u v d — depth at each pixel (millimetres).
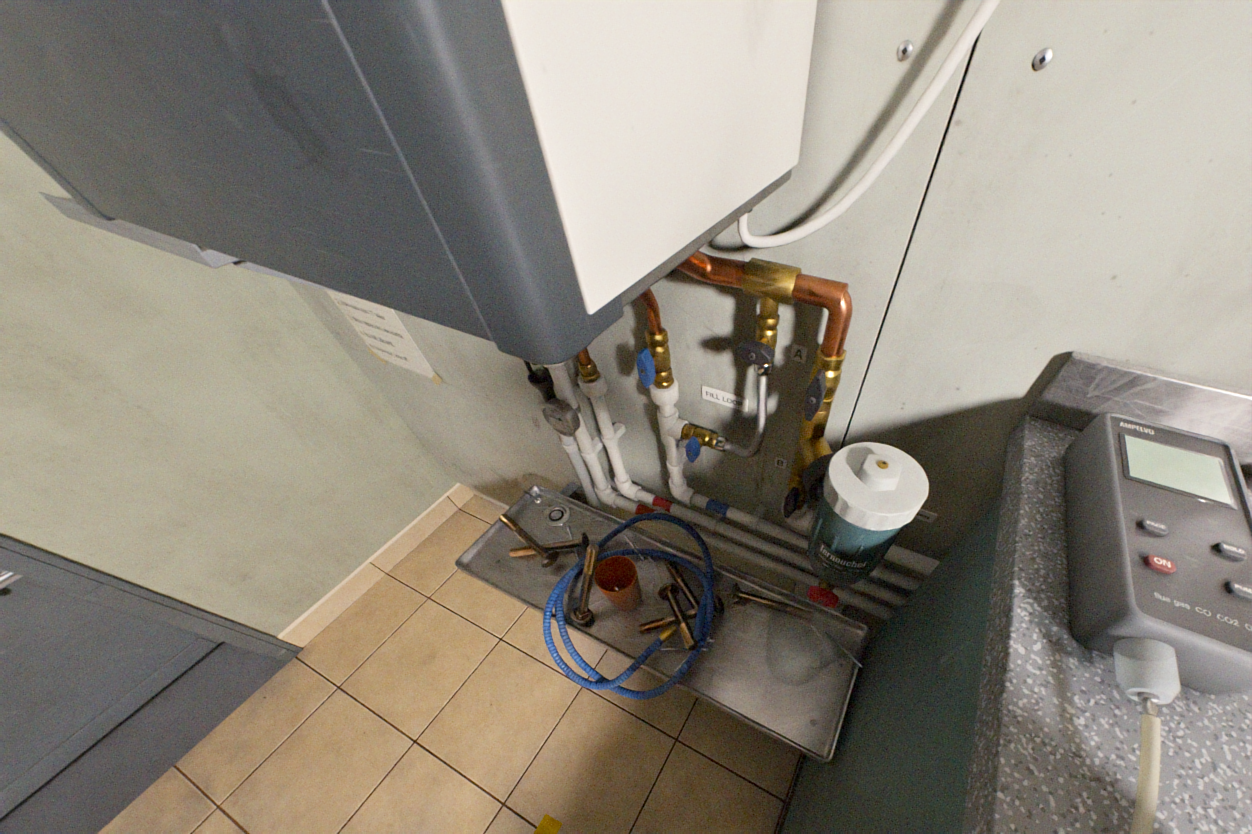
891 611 682
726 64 194
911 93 266
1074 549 275
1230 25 203
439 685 1075
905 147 286
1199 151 234
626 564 720
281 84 125
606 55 137
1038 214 282
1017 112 253
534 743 996
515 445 935
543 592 772
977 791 218
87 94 173
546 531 855
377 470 1140
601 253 167
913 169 293
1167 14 208
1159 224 261
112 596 782
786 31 230
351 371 1002
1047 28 226
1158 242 267
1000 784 205
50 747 925
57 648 883
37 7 147
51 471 680
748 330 448
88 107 179
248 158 157
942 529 540
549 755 981
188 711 1029
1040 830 194
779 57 233
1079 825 195
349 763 969
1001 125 259
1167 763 210
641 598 764
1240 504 258
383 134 122
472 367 765
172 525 827
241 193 176
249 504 922
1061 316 318
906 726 376
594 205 155
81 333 659
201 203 197
